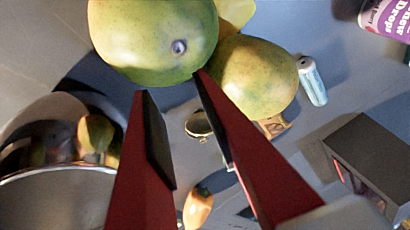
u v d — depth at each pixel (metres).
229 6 0.170
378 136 0.348
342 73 0.289
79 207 0.173
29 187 0.162
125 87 0.191
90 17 0.113
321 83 0.254
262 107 0.154
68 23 0.146
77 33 0.152
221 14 0.171
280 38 0.216
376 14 0.213
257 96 0.146
